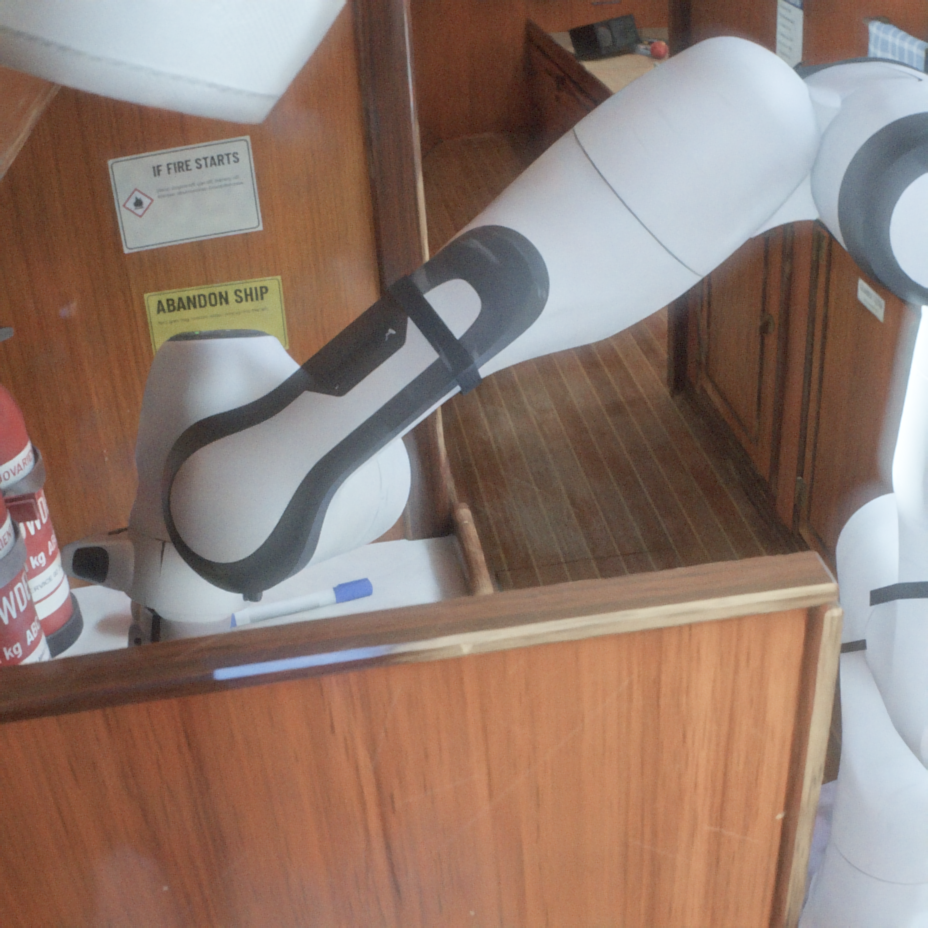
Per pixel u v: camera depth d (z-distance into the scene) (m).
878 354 2.155
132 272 1.068
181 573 0.815
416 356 0.661
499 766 0.310
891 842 0.940
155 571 0.817
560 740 0.308
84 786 0.291
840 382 2.347
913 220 0.596
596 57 4.821
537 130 5.413
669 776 0.322
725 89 0.621
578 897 0.343
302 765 0.299
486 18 5.177
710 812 0.332
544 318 0.662
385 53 0.985
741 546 2.883
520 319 0.653
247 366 0.782
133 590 0.830
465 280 0.650
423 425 1.206
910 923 0.986
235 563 0.702
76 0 0.200
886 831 0.936
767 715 0.315
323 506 0.699
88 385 1.124
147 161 1.009
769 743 0.321
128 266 1.064
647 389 3.489
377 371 0.666
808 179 0.669
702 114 0.625
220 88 0.220
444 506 1.265
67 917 0.315
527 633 0.282
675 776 0.322
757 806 0.334
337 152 1.039
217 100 0.222
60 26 0.203
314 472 0.684
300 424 0.679
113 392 1.134
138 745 0.287
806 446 2.584
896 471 0.804
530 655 0.291
